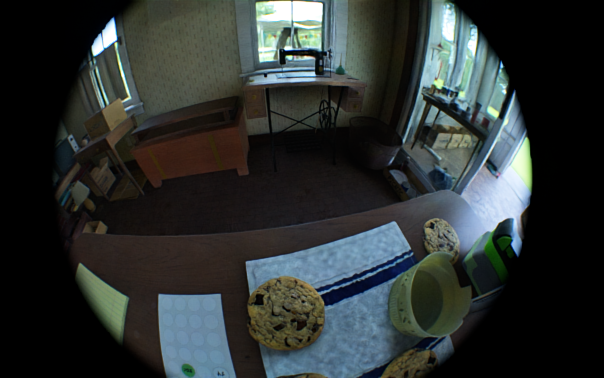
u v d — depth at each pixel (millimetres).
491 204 998
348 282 169
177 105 1277
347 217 242
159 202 1208
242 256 201
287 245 213
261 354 108
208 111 1054
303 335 120
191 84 1183
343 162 1540
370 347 105
